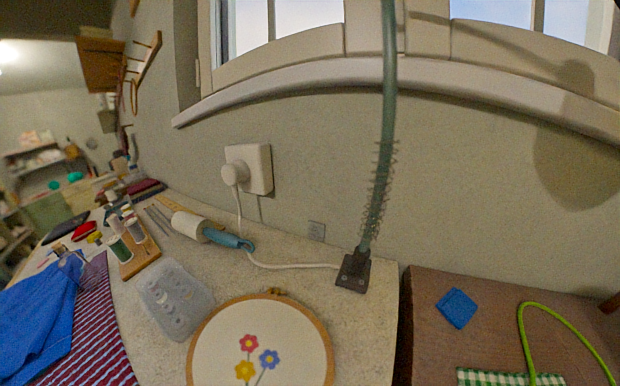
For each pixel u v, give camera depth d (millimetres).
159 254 207
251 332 118
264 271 204
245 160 220
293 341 111
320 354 98
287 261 221
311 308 152
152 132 452
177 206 384
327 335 115
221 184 328
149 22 192
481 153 92
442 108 98
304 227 265
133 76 380
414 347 90
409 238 180
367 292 163
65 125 832
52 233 183
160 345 89
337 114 159
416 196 154
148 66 287
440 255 162
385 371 78
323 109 163
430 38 88
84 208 1228
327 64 118
